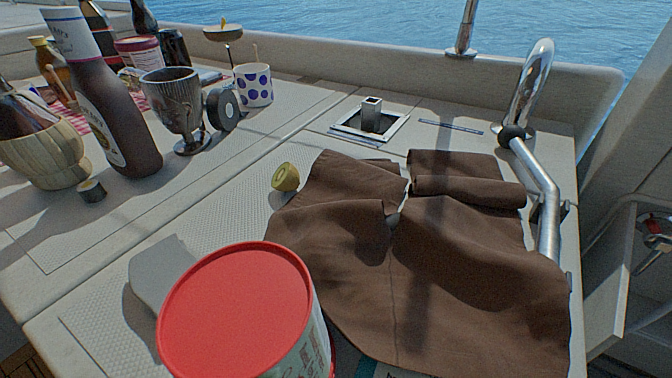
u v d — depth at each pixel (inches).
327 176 16.68
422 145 20.55
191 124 19.36
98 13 31.41
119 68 34.70
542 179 15.22
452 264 11.70
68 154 16.93
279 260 7.82
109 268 13.07
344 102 27.11
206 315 6.67
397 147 20.45
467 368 8.86
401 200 15.93
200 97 19.16
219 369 5.77
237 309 6.76
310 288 6.92
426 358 9.00
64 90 25.86
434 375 8.57
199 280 7.41
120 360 9.95
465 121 23.24
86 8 31.02
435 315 10.46
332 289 11.43
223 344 6.15
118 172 18.17
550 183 14.80
